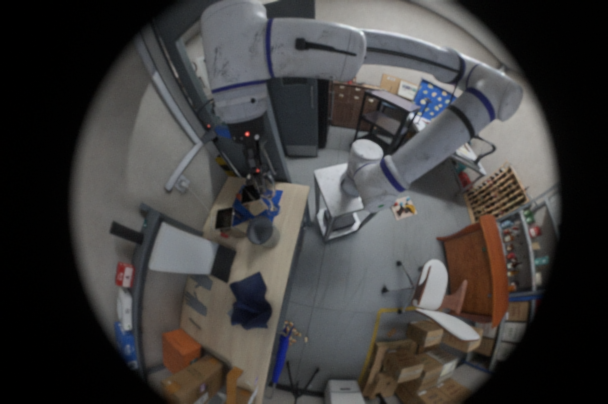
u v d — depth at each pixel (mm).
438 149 254
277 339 778
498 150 774
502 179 712
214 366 230
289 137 1717
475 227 743
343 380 582
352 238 1429
